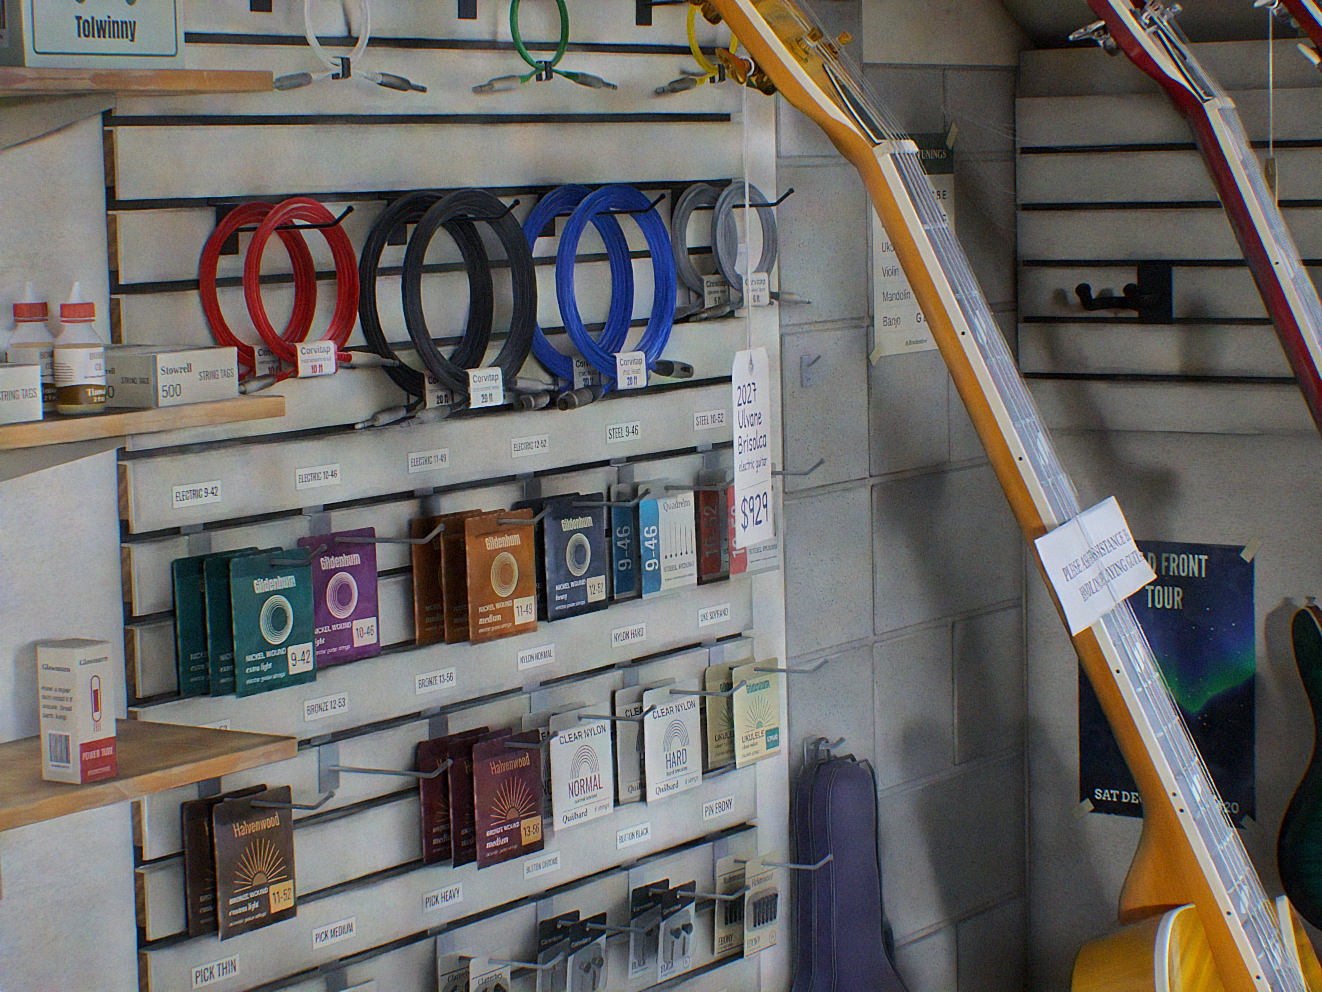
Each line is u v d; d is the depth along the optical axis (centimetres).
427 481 329.4
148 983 298.9
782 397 389.4
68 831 291.4
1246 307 417.4
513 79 321.6
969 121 424.4
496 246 337.5
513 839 327.8
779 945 392.9
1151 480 429.7
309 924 316.7
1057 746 441.8
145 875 297.7
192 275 299.3
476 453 336.0
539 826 331.5
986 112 428.2
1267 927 138.2
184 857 302.7
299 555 299.6
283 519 312.1
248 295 292.1
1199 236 420.2
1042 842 444.6
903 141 140.6
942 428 421.5
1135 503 431.4
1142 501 430.8
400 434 325.5
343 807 322.9
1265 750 424.2
